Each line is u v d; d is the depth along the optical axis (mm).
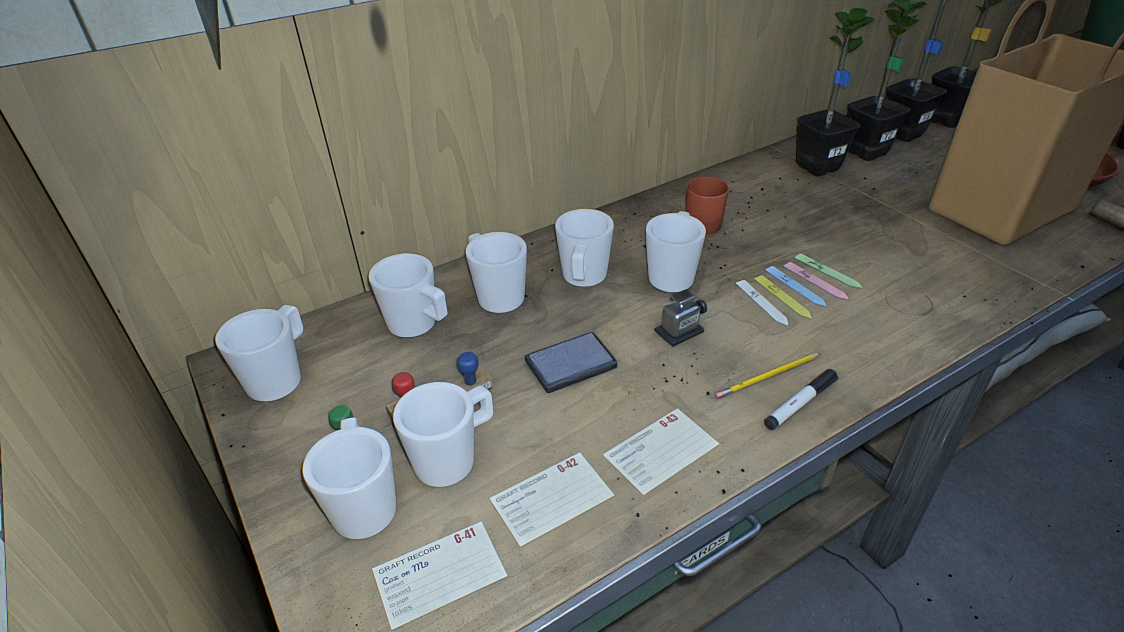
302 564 781
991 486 1801
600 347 1016
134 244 929
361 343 1054
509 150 1164
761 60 1369
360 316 1102
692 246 1069
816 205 1318
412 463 837
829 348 1024
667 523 809
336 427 863
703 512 819
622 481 854
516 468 873
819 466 899
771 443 894
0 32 751
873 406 938
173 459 925
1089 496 1775
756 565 1405
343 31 927
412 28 973
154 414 929
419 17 971
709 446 891
